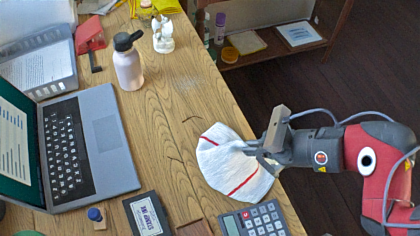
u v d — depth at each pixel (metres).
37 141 0.667
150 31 0.950
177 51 0.900
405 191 0.391
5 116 0.576
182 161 0.698
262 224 0.606
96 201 0.616
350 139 0.467
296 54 2.000
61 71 0.832
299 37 1.792
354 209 1.387
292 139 0.545
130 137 0.725
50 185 0.623
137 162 0.688
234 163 0.650
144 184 0.658
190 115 0.769
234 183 0.648
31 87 0.794
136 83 0.785
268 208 0.627
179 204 0.636
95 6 1.001
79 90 0.802
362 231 1.318
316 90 1.823
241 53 1.655
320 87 1.840
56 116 0.729
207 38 1.617
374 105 1.782
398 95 1.848
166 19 0.819
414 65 2.050
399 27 2.337
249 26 1.861
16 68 0.836
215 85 0.829
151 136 0.729
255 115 1.693
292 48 1.707
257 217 0.615
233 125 0.758
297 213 1.376
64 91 0.785
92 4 1.009
